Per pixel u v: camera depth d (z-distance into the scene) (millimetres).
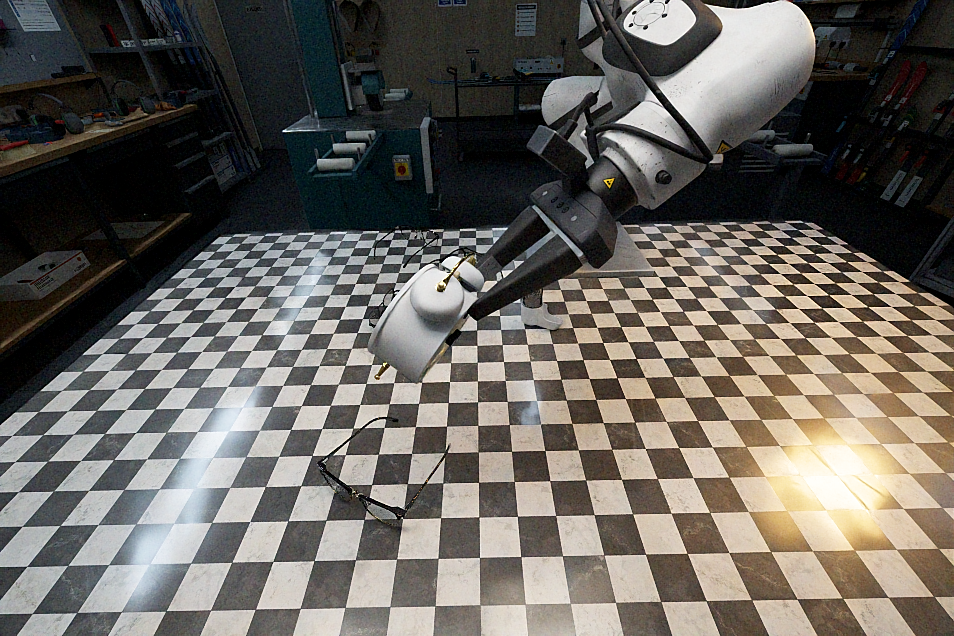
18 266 2552
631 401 673
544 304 829
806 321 835
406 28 6132
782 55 329
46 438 639
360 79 2669
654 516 519
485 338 814
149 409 683
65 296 2251
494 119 6913
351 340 819
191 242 3297
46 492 564
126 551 498
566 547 491
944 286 2284
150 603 453
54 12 2819
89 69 3082
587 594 450
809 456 583
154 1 3750
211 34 4588
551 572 469
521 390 699
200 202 3330
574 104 868
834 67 4037
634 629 424
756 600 442
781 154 1826
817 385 693
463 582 463
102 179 3051
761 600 442
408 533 508
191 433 641
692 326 830
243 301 943
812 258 1046
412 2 5950
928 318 834
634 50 376
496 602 446
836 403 660
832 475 559
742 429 623
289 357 781
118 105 2810
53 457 610
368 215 2612
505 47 6311
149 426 654
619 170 376
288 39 4887
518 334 822
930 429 616
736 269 1010
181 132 3137
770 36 331
